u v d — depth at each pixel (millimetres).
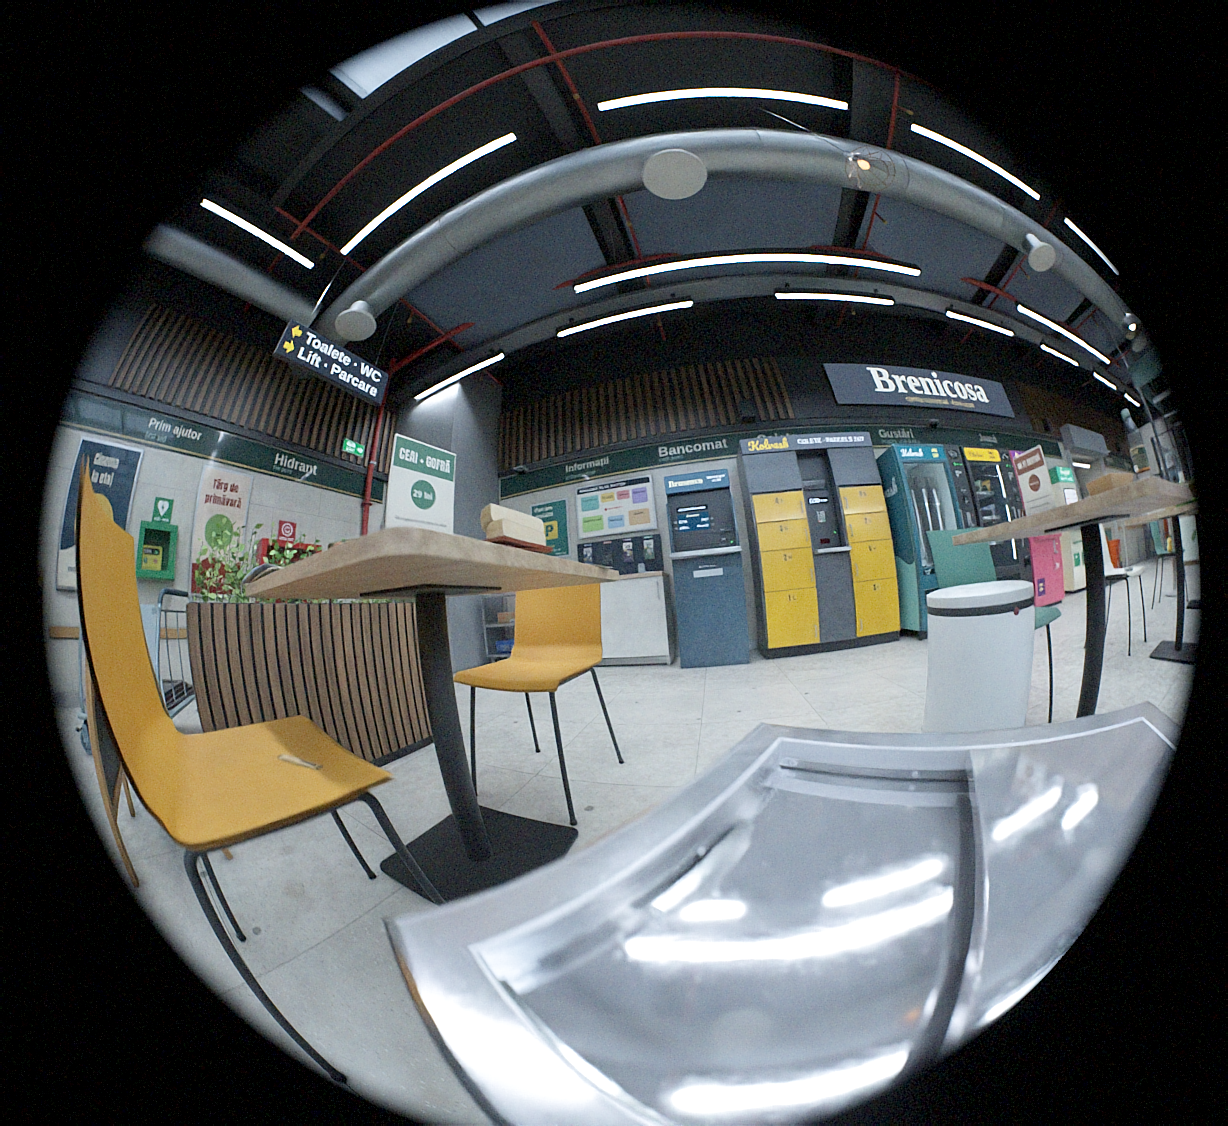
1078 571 1404
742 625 2734
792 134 561
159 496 774
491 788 994
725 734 1358
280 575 330
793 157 728
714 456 3532
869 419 2989
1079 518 198
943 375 2565
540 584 779
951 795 163
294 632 787
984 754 154
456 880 495
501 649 3592
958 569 856
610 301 2722
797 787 285
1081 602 1100
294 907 210
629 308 2728
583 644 1214
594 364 4006
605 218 1859
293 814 171
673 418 3648
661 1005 72
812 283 2207
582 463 3965
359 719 991
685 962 104
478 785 1007
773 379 3359
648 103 670
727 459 3498
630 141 854
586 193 1239
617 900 158
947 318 2057
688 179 1020
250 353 1392
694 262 1799
